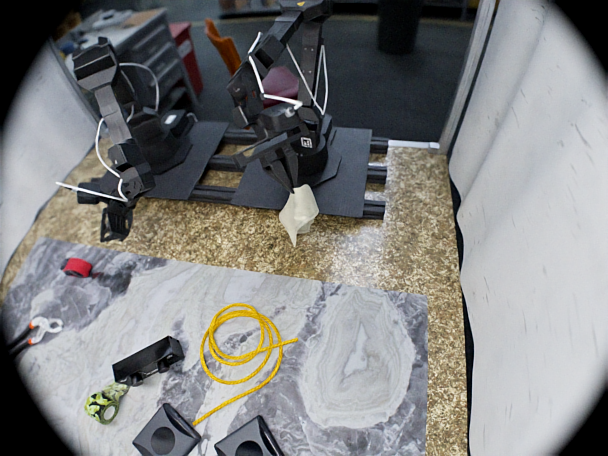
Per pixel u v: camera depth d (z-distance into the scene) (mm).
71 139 1025
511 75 542
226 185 930
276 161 509
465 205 736
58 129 959
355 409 551
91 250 816
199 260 775
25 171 853
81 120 1067
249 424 530
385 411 544
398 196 856
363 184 830
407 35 2769
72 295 732
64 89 962
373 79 2648
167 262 775
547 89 398
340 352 616
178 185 881
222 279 735
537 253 403
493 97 617
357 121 2284
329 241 782
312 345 628
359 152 909
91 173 1027
